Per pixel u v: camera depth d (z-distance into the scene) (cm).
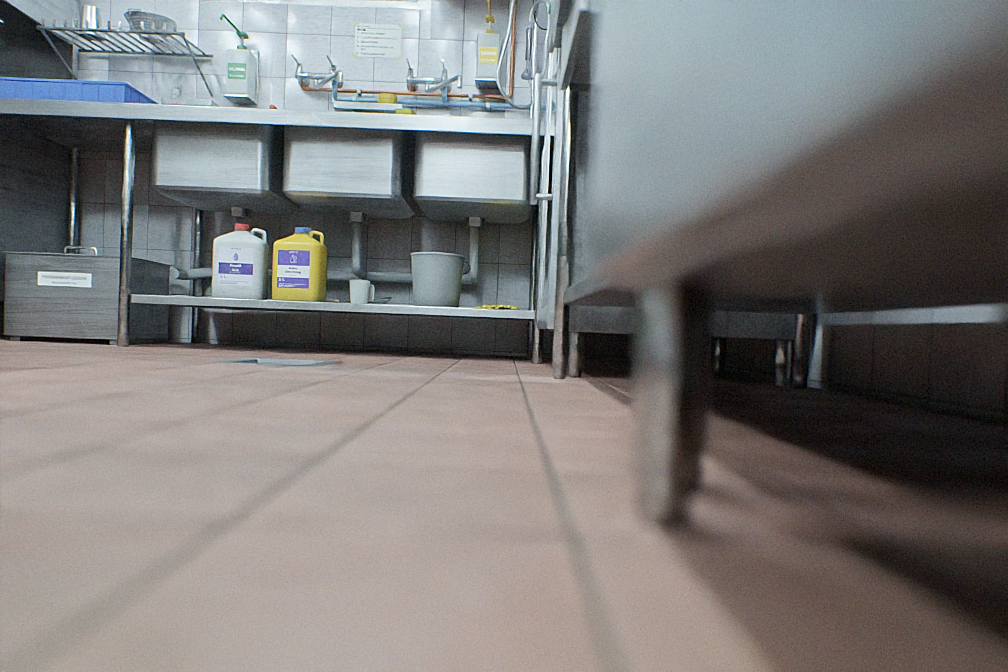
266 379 134.4
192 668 22.7
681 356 40.7
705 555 36.7
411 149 274.1
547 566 34.0
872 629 28.1
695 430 41.5
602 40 42.7
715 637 26.7
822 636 27.2
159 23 306.7
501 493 48.8
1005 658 25.9
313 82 307.2
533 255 301.8
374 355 257.2
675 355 40.7
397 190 251.7
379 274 297.2
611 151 37.0
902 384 137.8
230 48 306.9
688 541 39.6
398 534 38.2
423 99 307.4
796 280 35.8
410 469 55.7
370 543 36.5
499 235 308.6
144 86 307.2
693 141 20.4
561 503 47.2
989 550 39.8
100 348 227.0
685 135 21.4
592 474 56.6
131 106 239.5
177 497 44.1
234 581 30.4
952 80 9.4
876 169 13.9
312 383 129.8
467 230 308.4
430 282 249.7
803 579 33.6
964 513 48.4
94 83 246.3
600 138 41.7
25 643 24.0
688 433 41.1
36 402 87.1
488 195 250.4
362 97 307.3
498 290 308.8
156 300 244.8
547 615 28.1
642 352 41.9
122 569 31.3
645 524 42.3
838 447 76.7
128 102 249.1
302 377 142.7
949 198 14.6
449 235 308.4
